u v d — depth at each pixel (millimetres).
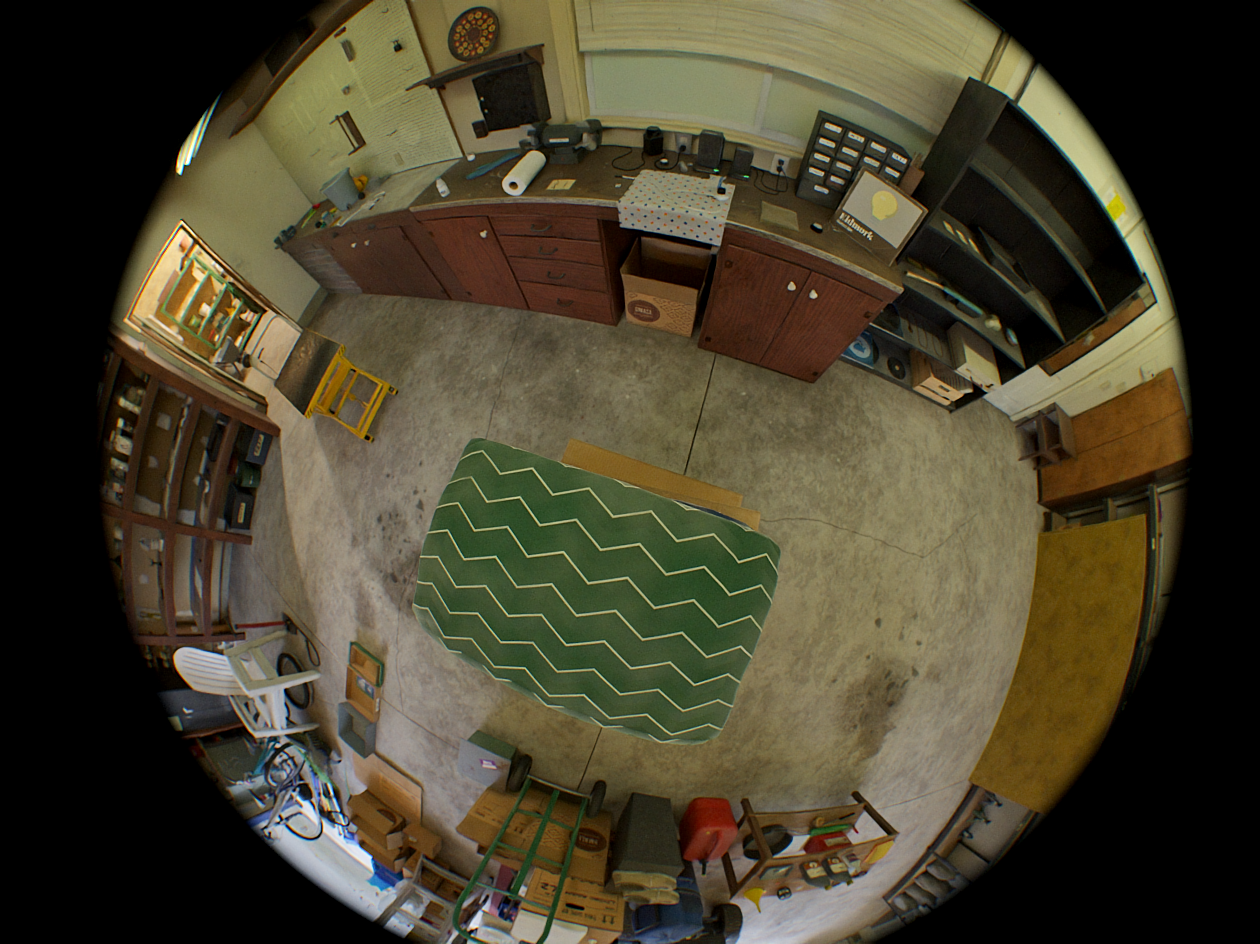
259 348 2148
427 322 1986
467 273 1661
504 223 1226
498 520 278
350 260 1625
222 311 1673
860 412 1733
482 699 1282
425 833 789
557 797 1077
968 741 927
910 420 1716
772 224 981
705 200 1022
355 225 1245
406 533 1551
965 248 743
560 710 238
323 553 1486
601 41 646
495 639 248
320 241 1374
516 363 1848
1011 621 1213
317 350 1219
